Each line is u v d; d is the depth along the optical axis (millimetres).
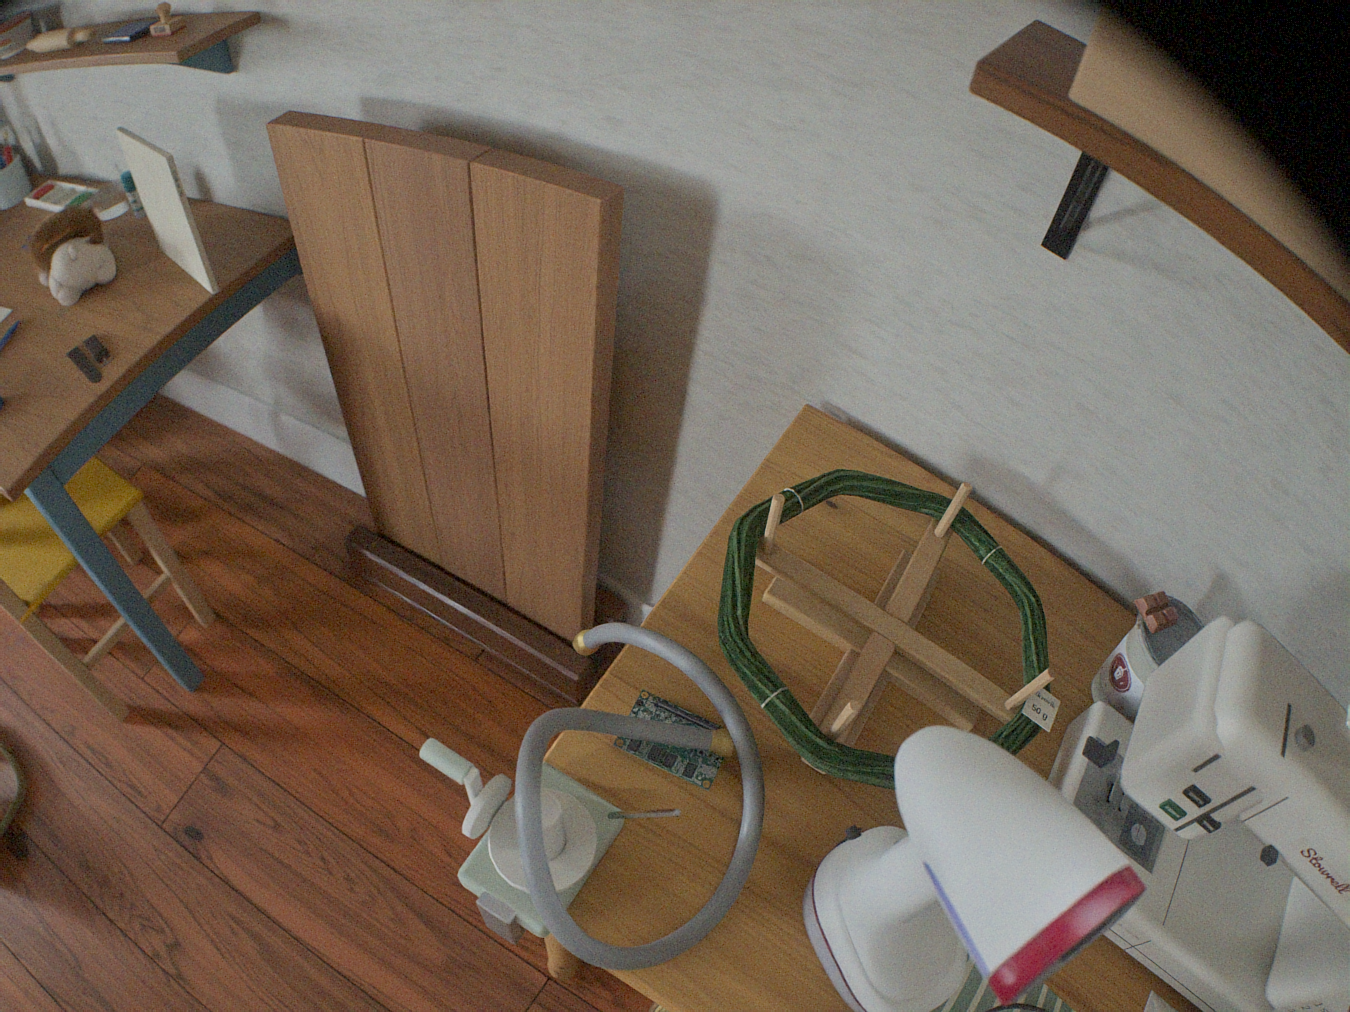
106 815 1467
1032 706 640
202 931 1400
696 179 674
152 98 879
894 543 772
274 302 1262
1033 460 720
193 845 1449
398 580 1527
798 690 719
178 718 1529
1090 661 734
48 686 1556
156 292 987
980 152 476
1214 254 401
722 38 507
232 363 1535
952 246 578
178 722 1526
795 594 732
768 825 681
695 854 674
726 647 668
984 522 784
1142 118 242
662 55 554
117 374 930
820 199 618
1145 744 496
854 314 716
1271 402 464
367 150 700
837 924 581
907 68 444
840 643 723
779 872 669
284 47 713
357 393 1155
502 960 1389
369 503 1456
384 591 1611
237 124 880
